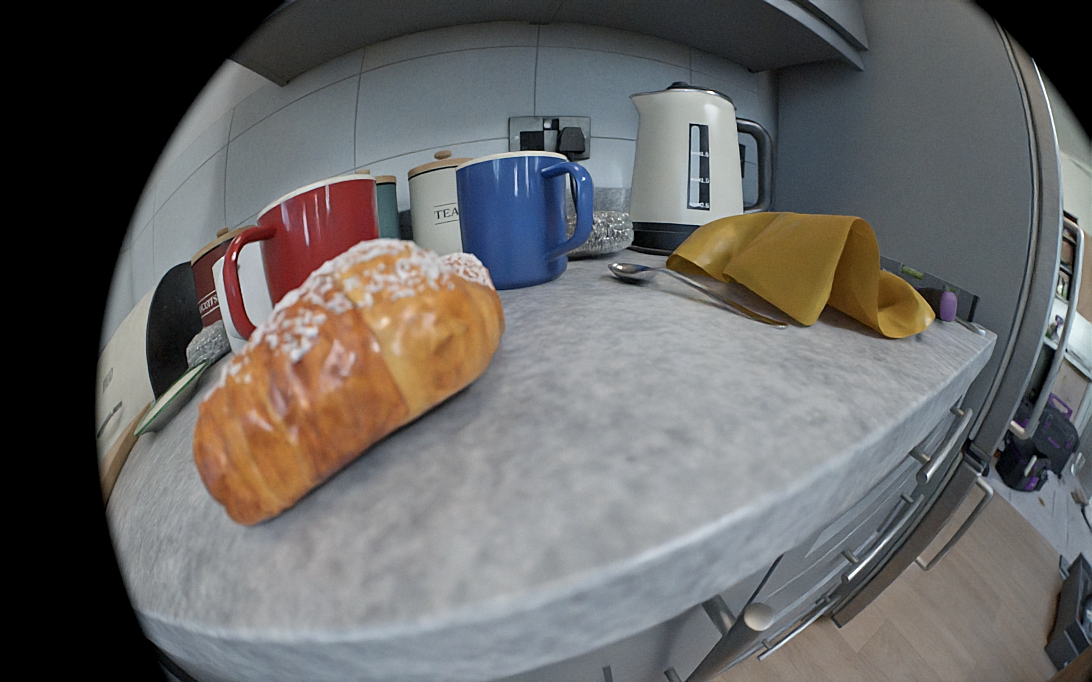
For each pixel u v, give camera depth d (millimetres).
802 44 277
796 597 360
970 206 256
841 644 697
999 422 308
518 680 111
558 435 80
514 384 100
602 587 51
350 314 52
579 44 339
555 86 383
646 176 334
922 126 256
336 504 55
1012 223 193
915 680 509
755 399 95
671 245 345
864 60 259
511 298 189
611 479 68
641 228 367
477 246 188
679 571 60
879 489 238
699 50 405
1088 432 815
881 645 655
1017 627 431
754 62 406
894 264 355
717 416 88
